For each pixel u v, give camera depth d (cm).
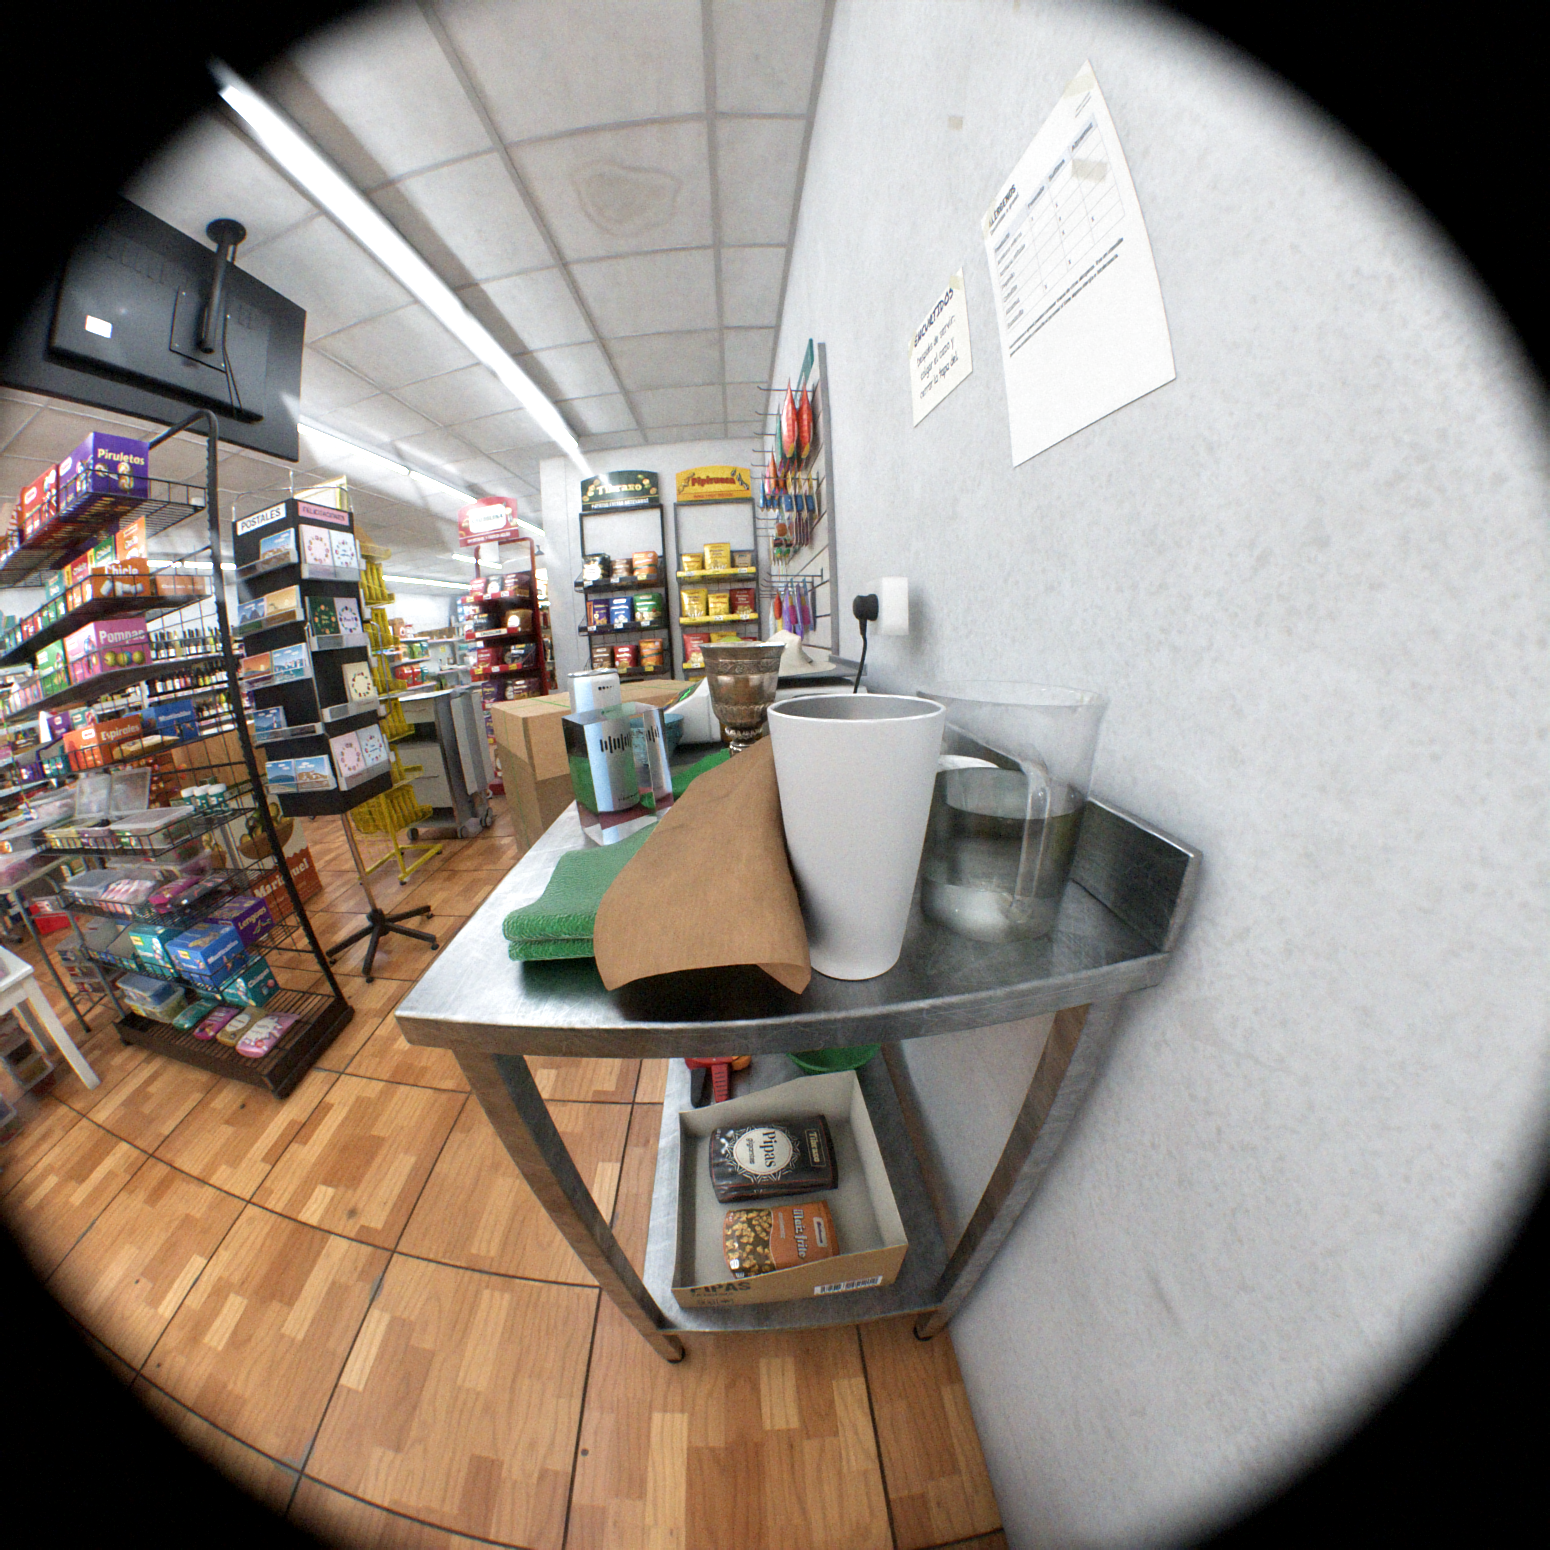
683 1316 46.1
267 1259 49.7
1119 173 15.1
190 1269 39.8
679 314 168.3
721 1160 65.0
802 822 23.7
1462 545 7.6
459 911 191.5
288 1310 42.4
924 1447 35.5
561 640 366.9
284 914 178.3
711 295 156.3
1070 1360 25.6
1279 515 15.8
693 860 27.0
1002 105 20.2
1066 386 28.9
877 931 24.9
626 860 37.6
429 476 296.4
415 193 72.4
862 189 56.2
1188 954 24.5
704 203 103.0
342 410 178.8
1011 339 33.7
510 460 312.4
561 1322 55.2
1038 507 36.9
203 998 104.2
